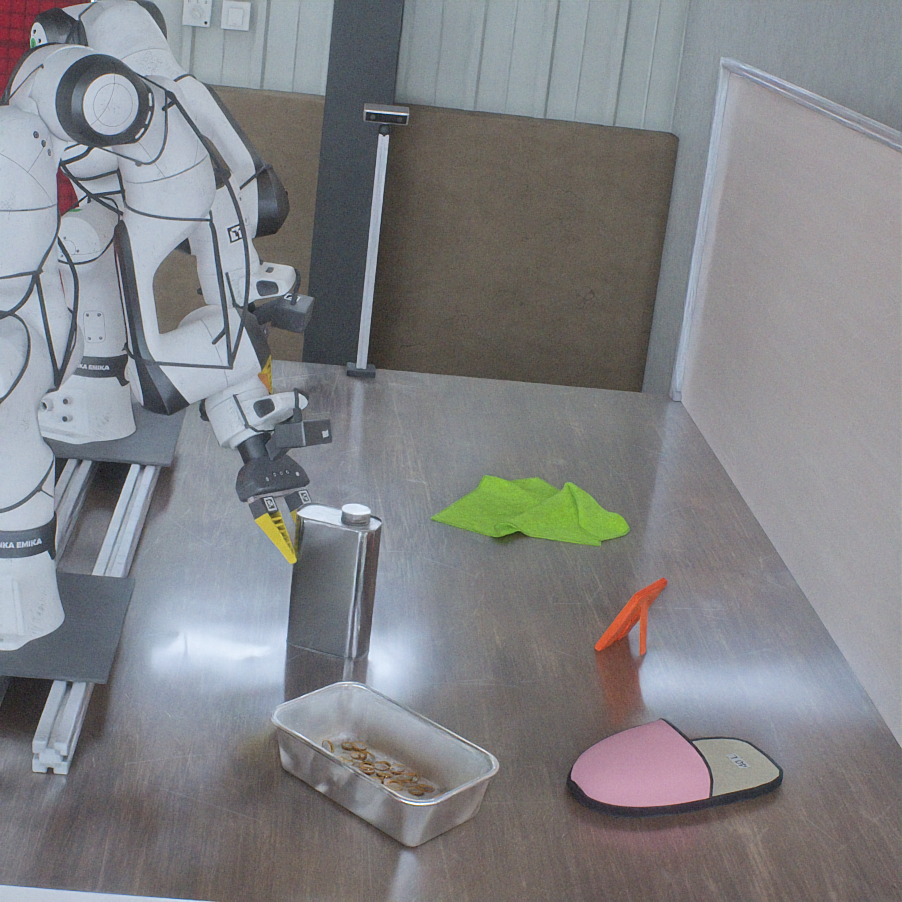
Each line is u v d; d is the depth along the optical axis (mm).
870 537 2193
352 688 1870
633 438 3103
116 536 2270
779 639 2288
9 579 1887
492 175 4877
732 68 3080
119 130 1754
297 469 2130
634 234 4966
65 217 2458
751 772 1880
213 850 1629
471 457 2888
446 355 5060
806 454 2508
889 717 2061
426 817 1659
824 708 2094
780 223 2748
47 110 1760
